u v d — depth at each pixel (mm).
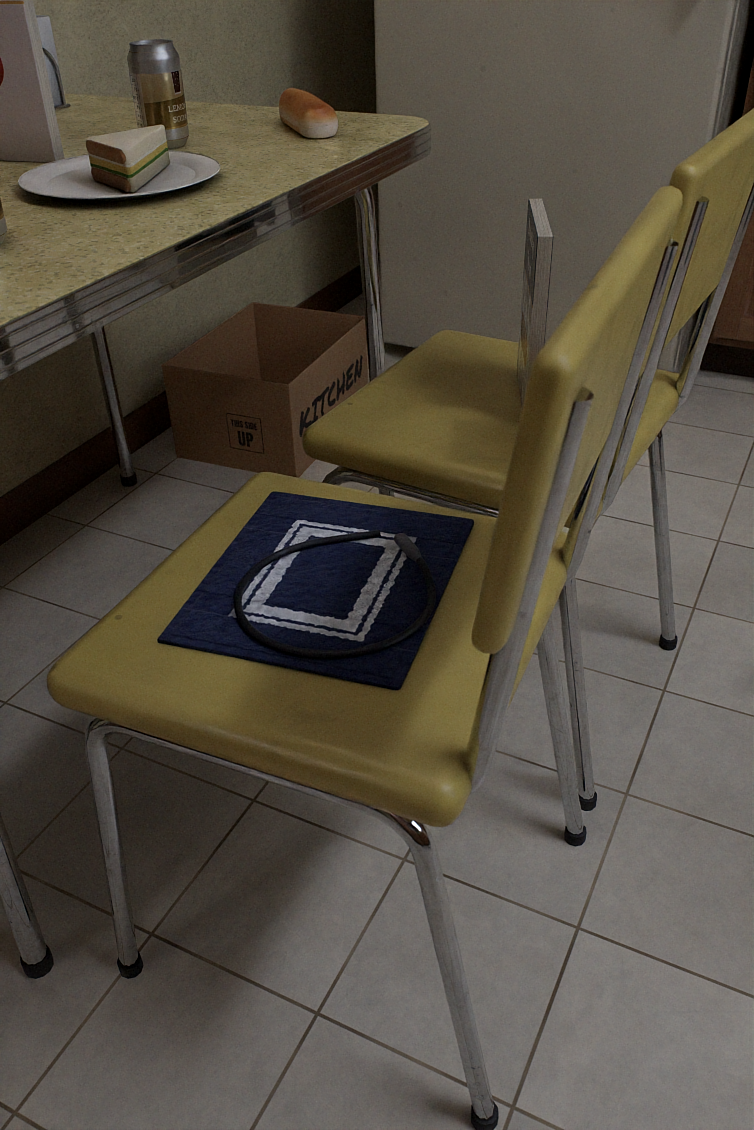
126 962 1080
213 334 2149
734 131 923
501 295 2296
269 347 2336
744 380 2368
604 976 1081
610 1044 1017
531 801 1291
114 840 960
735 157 931
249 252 2379
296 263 2592
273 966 1102
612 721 1411
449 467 1108
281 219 1061
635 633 1576
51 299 786
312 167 1146
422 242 2316
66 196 1017
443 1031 1033
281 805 1297
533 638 864
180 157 1163
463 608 882
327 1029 1039
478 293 2321
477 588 907
